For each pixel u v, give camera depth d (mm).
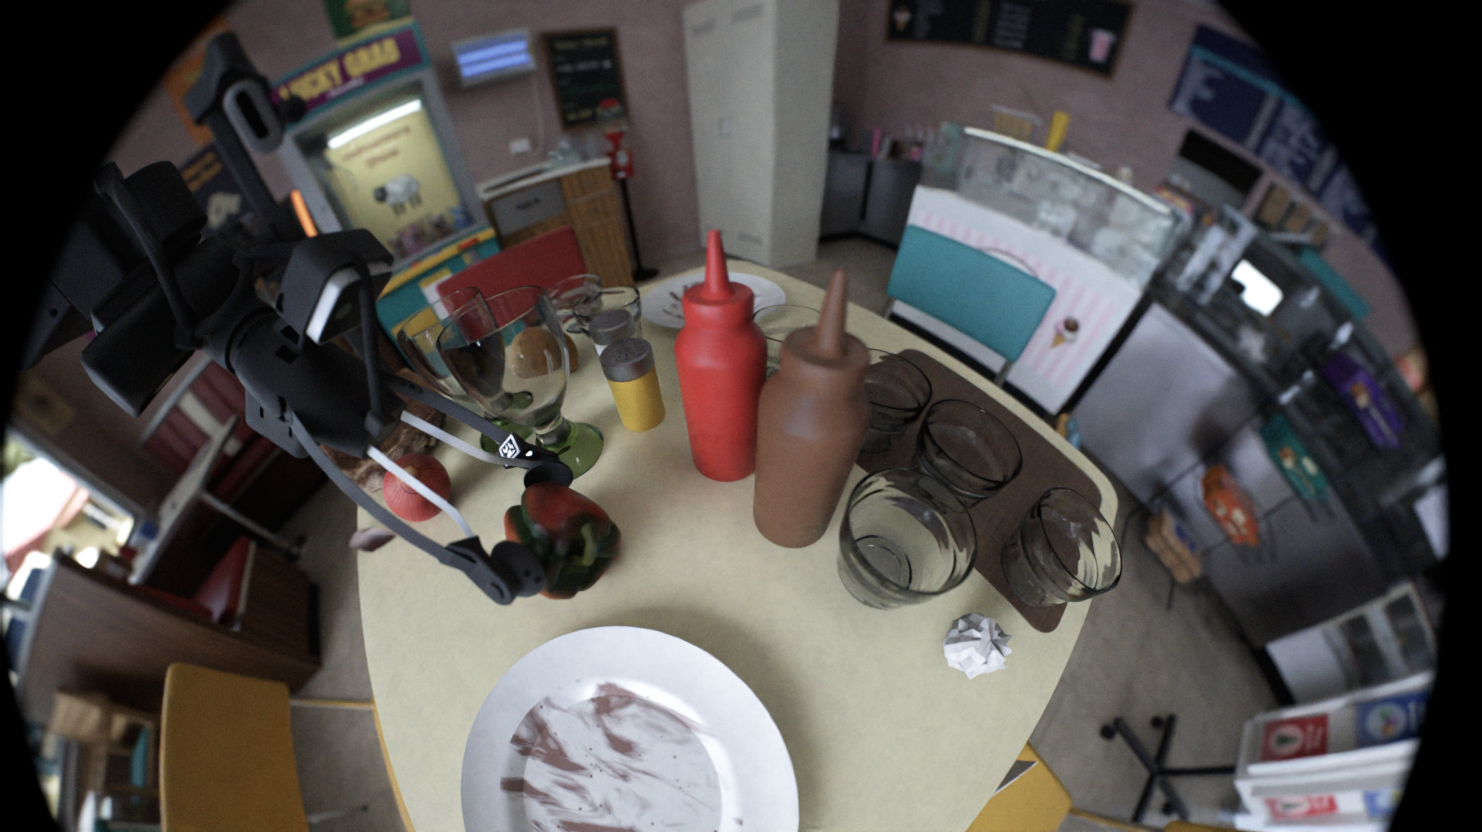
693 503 287
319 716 771
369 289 89
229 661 505
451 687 213
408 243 962
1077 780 630
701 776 183
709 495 290
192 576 733
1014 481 288
